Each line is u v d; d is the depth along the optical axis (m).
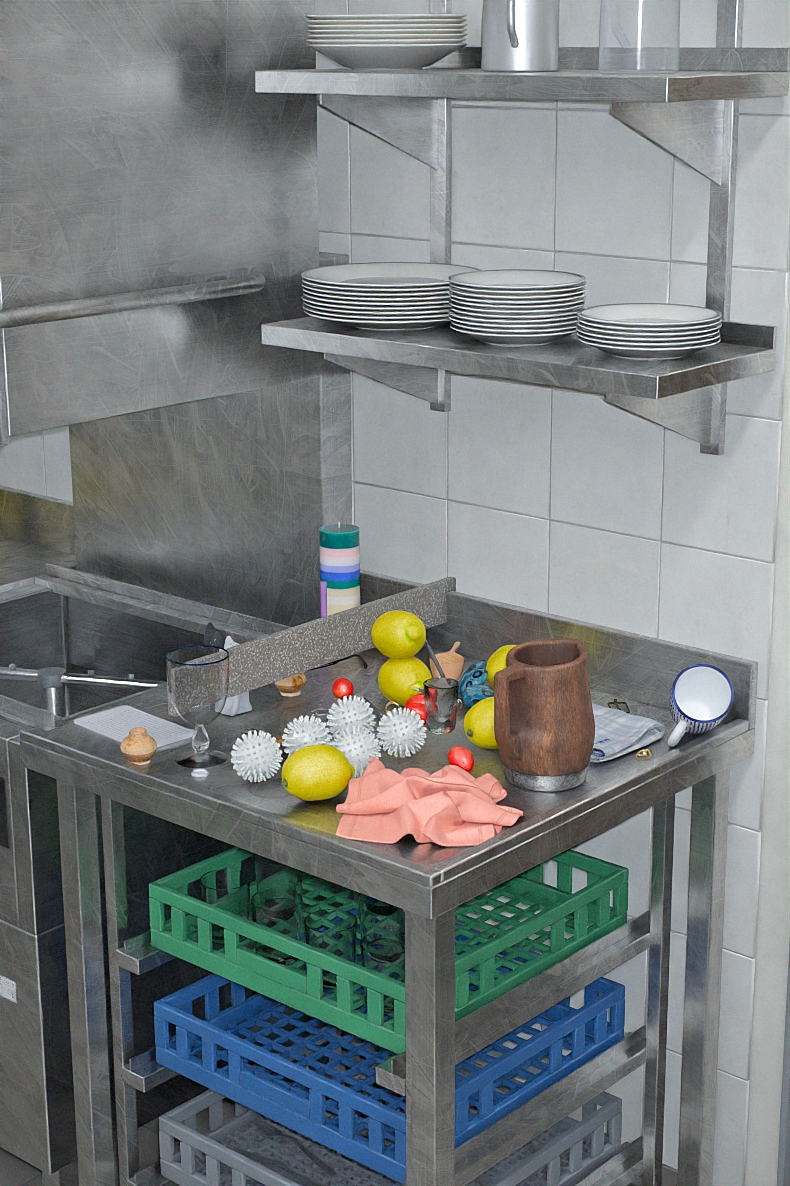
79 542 3.635
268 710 2.893
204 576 3.422
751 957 2.914
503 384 2.992
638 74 2.464
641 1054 2.942
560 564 2.993
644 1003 3.069
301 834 2.424
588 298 2.853
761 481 2.725
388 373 2.964
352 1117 2.649
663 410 2.642
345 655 2.970
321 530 3.120
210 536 3.390
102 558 3.600
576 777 2.585
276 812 2.518
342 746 2.605
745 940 2.912
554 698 2.541
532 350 2.638
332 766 2.523
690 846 2.848
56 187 2.662
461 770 2.559
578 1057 2.867
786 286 2.636
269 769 2.601
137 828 2.992
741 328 2.665
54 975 2.917
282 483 3.243
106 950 2.989
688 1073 2.941
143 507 3.492
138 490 3.491
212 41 2.826
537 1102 2.782
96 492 3.571
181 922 2.802
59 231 2.679
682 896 2.973
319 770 2.516
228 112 2.874
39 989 2.900
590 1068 2.875
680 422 2.679
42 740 2.742
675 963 3.010
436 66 2.916
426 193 3.013
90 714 2.916
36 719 2.845
